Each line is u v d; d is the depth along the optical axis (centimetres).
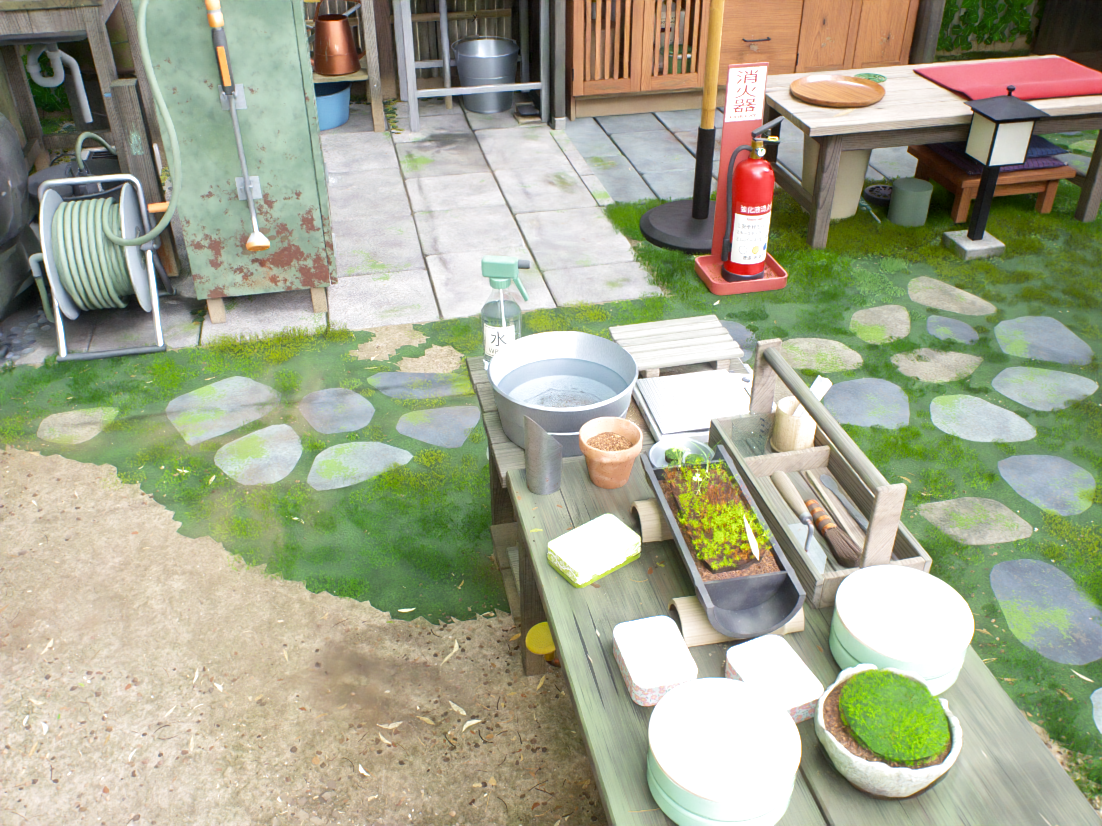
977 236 325.0
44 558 210.5
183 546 213.2
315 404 257.0
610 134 427.1
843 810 103.1
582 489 147.0
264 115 262.1
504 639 190.7
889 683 106.2
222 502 224.8
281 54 254.9
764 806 97.4
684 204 351.4
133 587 203.0
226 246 278.8
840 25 440.9
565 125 429.6
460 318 294.2
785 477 138.0
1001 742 109.8
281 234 280.3
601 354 171.2
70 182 273.2
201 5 245.1
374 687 181.4
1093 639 189.1
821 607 126.6
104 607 198.4
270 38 252.3
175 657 187.7
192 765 168.0
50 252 264.1
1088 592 198.9
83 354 274.8
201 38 249.0
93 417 252.9
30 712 177.5
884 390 260.2
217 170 267.2
